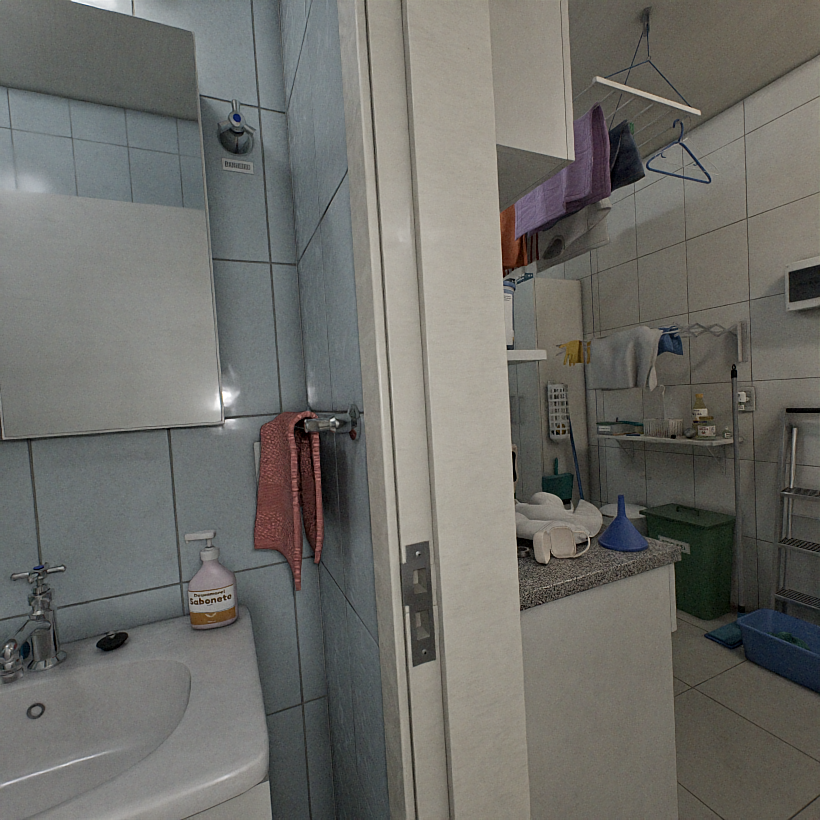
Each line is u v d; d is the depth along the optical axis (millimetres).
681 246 2407
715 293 2262
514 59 718
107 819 400
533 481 3039
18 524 698
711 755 1392
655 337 2047
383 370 444
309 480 688
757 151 2046
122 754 625
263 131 843
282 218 859
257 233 840
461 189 460
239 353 830
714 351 2287
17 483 696
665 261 2497
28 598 645
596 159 1634
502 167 780
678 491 2525
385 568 466
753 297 2104
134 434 761
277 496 704
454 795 465
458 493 463
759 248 2067
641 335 2101
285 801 874
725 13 1588
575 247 2275
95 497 739
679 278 2430
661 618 882
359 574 608
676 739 1463
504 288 769
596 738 811
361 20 431
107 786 435
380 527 471
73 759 615
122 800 418
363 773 669
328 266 644
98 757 621
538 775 756
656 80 1917
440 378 452
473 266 467
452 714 463
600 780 817
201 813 443
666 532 2310
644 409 2689
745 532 2212
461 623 466
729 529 2193
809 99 1859
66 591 724
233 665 627
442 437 454
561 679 775
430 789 466
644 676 863
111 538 749
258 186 840
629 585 843
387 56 437
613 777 831
